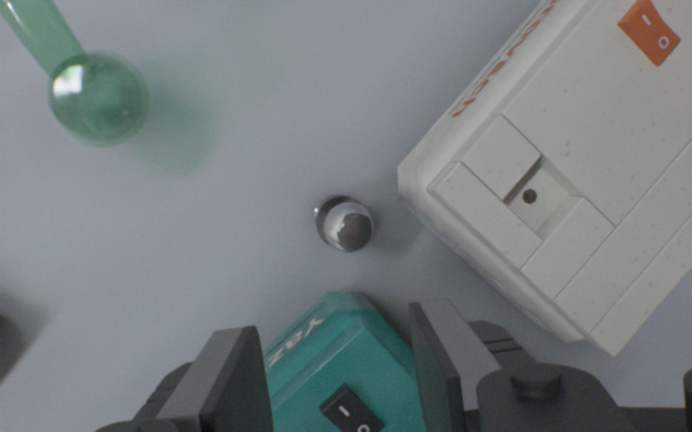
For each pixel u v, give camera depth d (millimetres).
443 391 70
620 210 284
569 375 60
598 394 55
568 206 286
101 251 341
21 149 330
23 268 336
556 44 277
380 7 349
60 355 344
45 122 330
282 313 360
